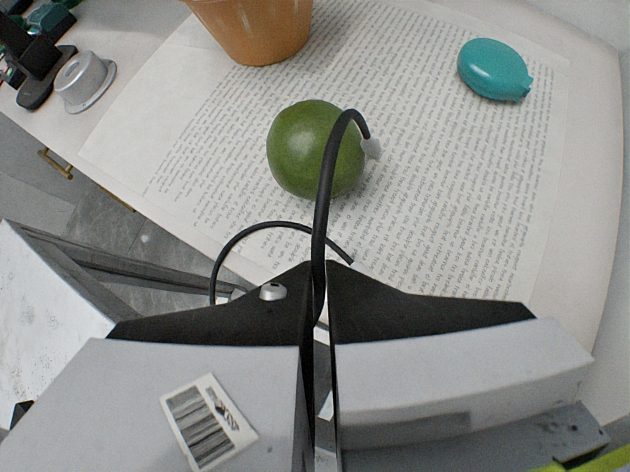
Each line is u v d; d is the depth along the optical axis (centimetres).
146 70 27.2
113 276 37.9
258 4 16.7
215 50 26.3
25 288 19.2
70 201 115.4
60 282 18.8
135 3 33.1
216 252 20.5
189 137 23.5
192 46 27.1
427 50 23.2
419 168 20.3
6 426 16.1
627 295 14.8
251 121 23.1
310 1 19.8
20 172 85.6
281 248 20.0
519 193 18.9
